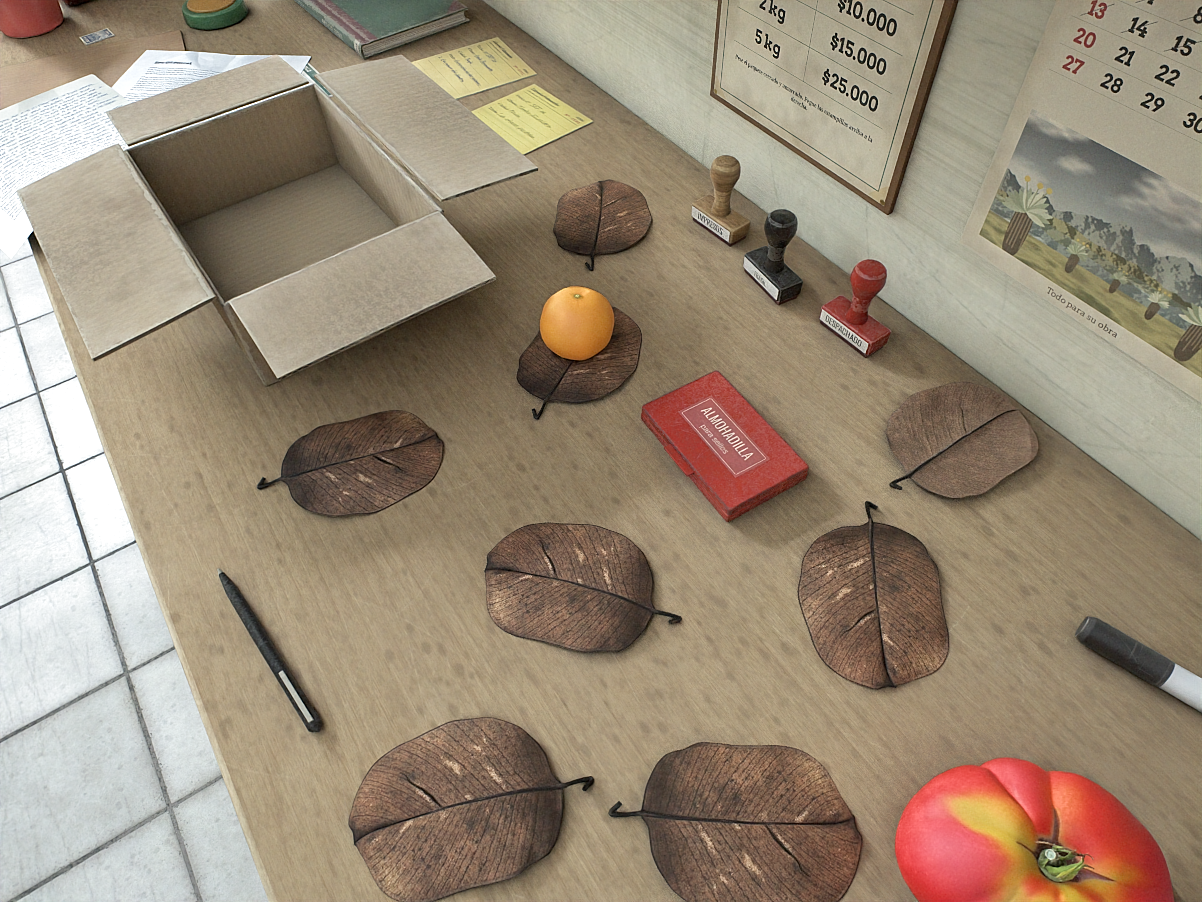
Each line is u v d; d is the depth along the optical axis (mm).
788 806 443
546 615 517
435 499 581
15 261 2201
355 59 979
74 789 1344
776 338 671
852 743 469
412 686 496
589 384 638
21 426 1837
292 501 583
